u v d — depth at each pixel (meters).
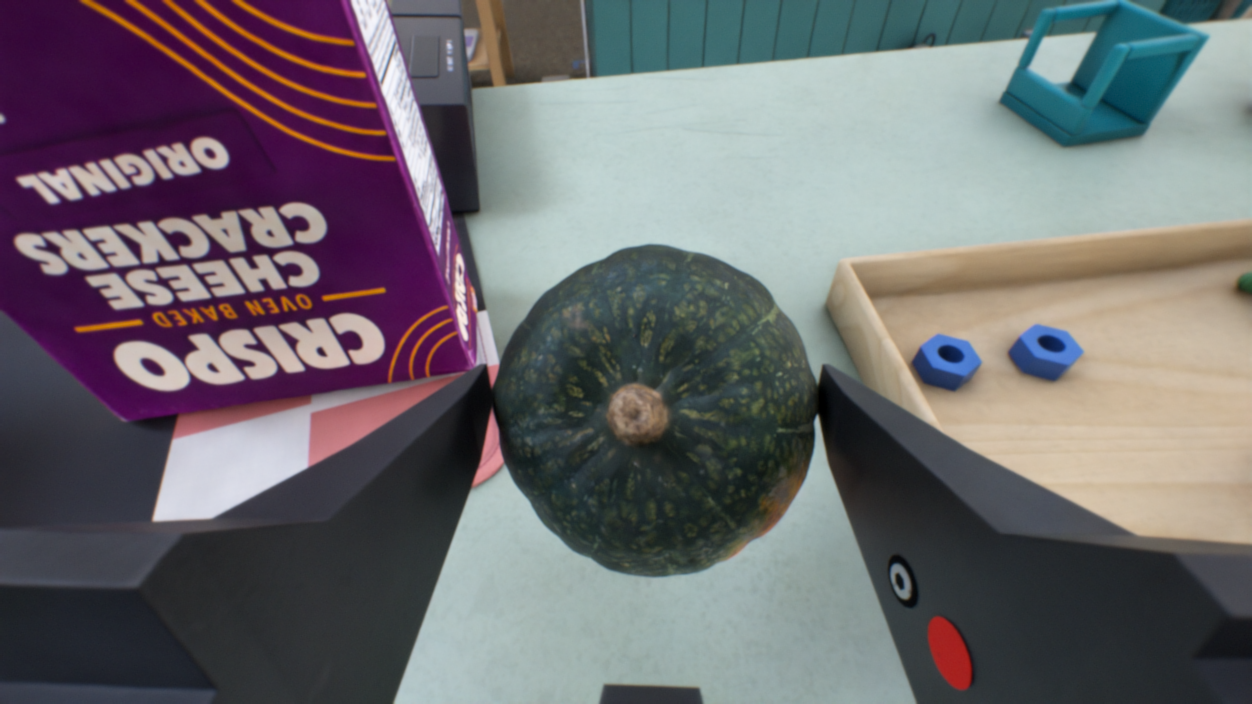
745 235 0.333
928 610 0.086
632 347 0.108
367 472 0.086
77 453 0.251
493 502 0.228
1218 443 0.224
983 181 0.356
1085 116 0.361
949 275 0.280
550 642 0.193
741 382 0.105
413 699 0.184
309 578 0.073
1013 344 0.255
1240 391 0.239
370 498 0.084
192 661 0.056
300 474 0.086
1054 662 0.063
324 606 0.076
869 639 0.189
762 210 0.348
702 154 0.394
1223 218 0.321
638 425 0.096
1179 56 0.347
